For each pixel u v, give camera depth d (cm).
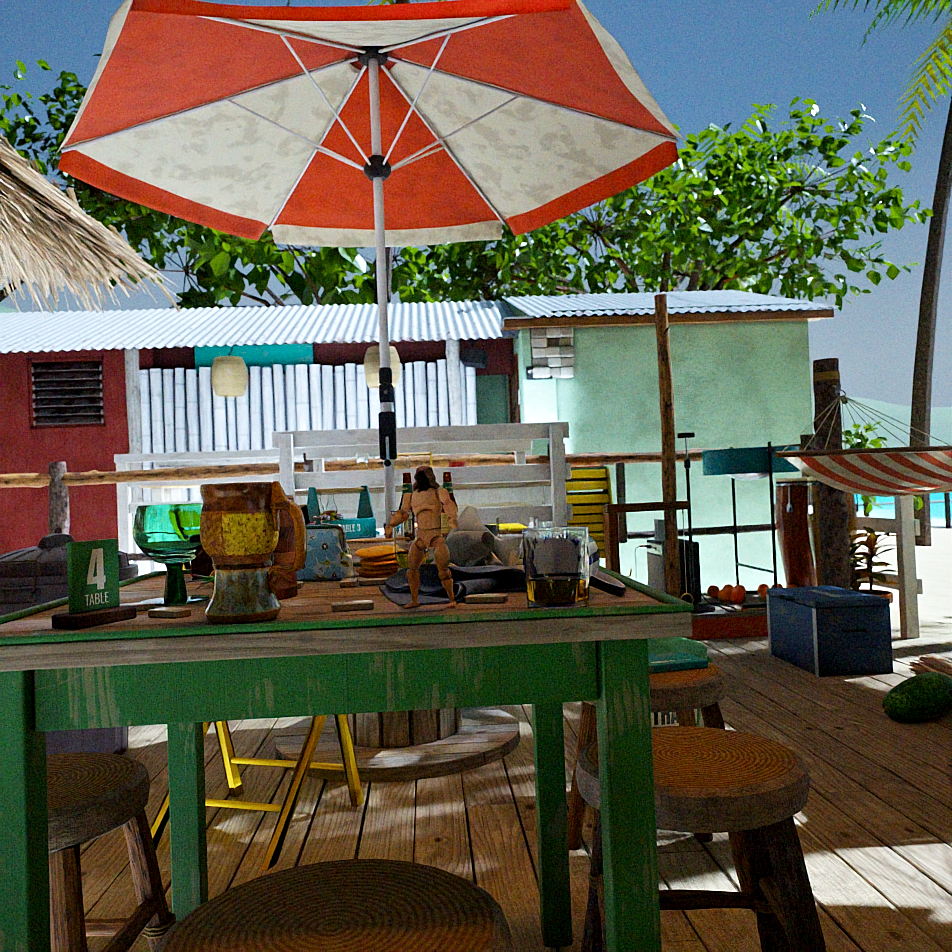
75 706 99.8
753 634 496.8
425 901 91.8
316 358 768.9
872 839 215.3
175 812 167.0
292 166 368.9
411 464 572.9
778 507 559.5
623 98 286.7
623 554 677.2
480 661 102.4
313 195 388.8
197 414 748.5
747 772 128.2
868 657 392.8
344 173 375.5
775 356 686.5
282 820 219.2
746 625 496.7
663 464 498.9
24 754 97.9
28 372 749.3
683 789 122.5
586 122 327.6
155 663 100.3
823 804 239.2
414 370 758.8
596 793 130.0
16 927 97.4
